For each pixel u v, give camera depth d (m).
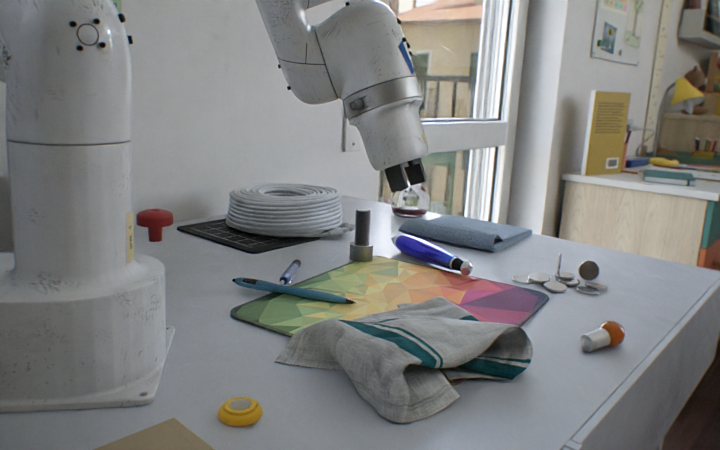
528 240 0.926
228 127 0.979
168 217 0.713
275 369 0.471
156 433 0.357
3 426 0.378
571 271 0.773
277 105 1.051
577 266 0.798
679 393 0.654
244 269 0.715
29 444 0.361
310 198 0.853
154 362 0.445
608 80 2.313
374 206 1.130
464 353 0.446
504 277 0.734
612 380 0.480
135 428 0.383
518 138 2.068
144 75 0.852
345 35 0.561
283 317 0.567
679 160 2.610
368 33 0.560
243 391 0.435
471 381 0.467
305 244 0.840
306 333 0.512
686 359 0.652
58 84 0.379
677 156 2.613
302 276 0.700
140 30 0.836
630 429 0.498
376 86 0.561
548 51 1.963
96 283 0.414
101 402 0.403
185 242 0.820
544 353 0.524
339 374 0.468
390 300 0.627
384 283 0.680
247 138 1.013
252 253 0.780
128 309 0.414
